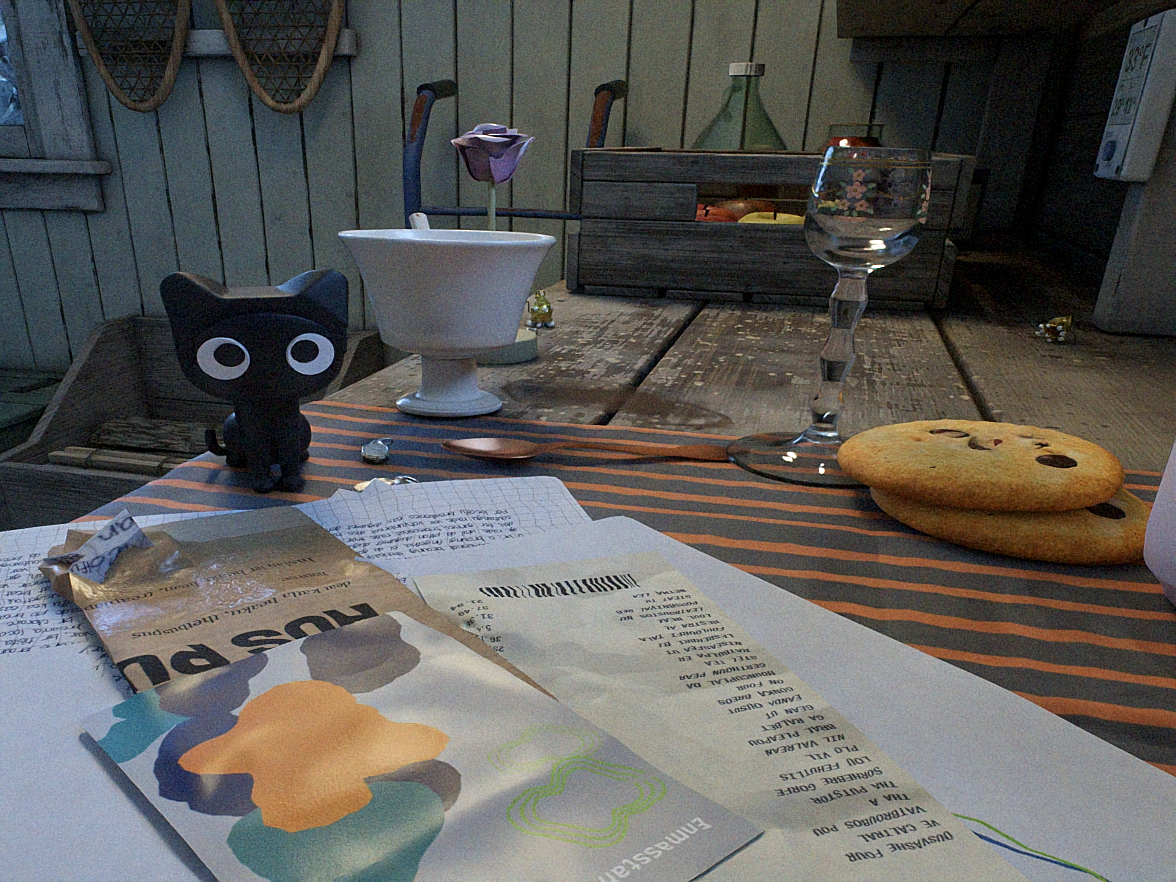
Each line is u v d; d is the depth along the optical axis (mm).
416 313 407
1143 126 591
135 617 243
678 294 777
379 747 193
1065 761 200
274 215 1750
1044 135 1389
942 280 725
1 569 278
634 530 314
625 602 264
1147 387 519
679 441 410
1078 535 294
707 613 258
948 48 1340
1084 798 189
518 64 1540
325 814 175
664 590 271
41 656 233
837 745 202
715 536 312
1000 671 233
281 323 307
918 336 646
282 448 340
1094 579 286
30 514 1642
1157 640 252
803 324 682
